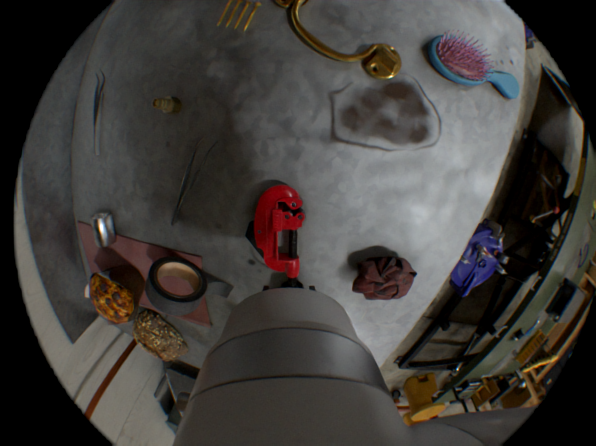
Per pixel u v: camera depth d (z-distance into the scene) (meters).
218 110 0.194
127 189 0.228
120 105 0.189
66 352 0.214
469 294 1.342
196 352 0.336
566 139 0.842
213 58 0.174
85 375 0.259
